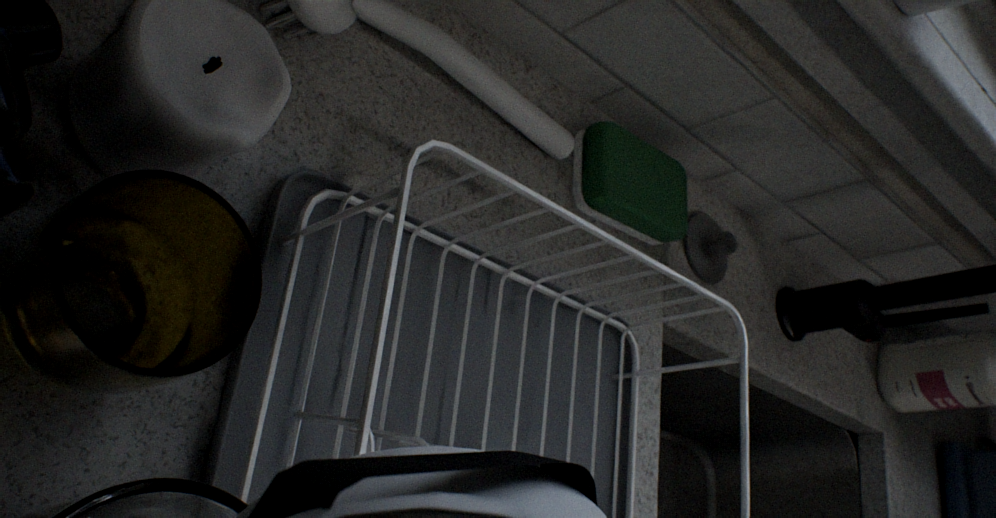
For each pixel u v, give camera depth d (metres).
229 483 0.387
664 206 0.647
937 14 0.559
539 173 0.595
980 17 0.631
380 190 0.490
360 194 0.462
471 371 0.507
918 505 0.932
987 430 1.150
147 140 0.351
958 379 0.862
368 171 0.487
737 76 0.605
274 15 0.464
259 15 0.457
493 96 0.529
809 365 0.822
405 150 0.511
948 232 0.811
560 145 0.588
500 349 0.528
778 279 0.815
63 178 0.366
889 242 0.820
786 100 0.627
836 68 0.581
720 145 0.692
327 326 0.442
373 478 0.127
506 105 0.539
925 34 0.528
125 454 0.360
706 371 0.776
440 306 0.500
